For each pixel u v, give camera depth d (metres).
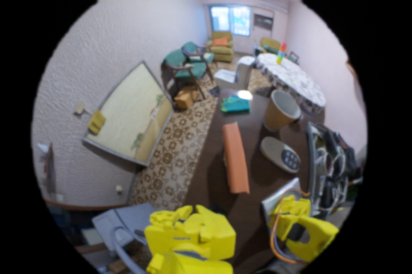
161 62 1.110
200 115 1.463
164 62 1.071
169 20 0.720
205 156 0.270
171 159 1.242
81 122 0.383
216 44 1.861
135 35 0.505
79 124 0.365
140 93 0.947
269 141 0.234
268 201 0.170
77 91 0.263
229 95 0.353
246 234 0.149
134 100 0.899
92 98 0.441
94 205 0.435
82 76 0.252
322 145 0.166
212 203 0.212
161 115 1.374
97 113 0.516
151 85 1.059
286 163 0.195
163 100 1.339
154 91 1.136
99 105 0.518
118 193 0.851
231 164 0.180
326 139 0.150
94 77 0.378
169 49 1.116
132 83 0.803
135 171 1.171
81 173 0.378
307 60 0.574
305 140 0.218
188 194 0.231
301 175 0.178
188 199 0.225
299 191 0.144
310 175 0.159
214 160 0.261
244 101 0.319
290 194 0.157
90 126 0.463
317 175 0.135
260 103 0.316
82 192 0.333
